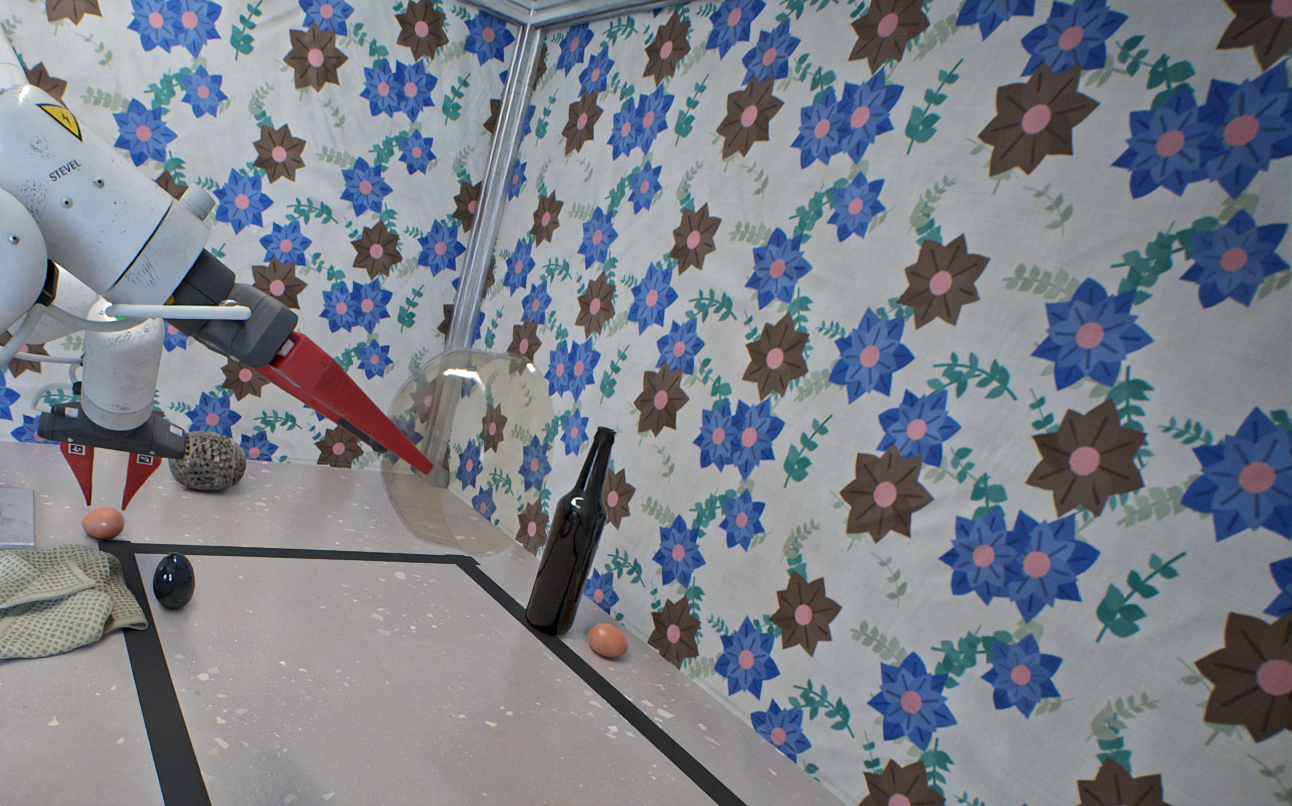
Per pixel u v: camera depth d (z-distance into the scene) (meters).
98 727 0.680
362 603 1.044
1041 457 0.676
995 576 0.717
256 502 1.306
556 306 1.321
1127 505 0.615
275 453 1.537
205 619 0.904
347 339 1.490
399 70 1.289
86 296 0.730
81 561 0.889
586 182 1.242
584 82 1.237
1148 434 0.598
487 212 1.446
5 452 1.253
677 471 1.088
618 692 0.984
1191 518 0.573
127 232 0.424
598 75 1.205
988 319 0.712
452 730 0.816
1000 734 0.714
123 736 0.678
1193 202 0.556
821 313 0.878
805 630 0.911
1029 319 0.678
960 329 0.737
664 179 1.089
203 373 1.402
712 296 1.022
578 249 1.265
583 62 1.237
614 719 0.919
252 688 0.798
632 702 0.969
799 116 0.886
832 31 0.837
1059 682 0.666
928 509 0.776
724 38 0.977
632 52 1.134
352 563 1.162
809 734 0.906
